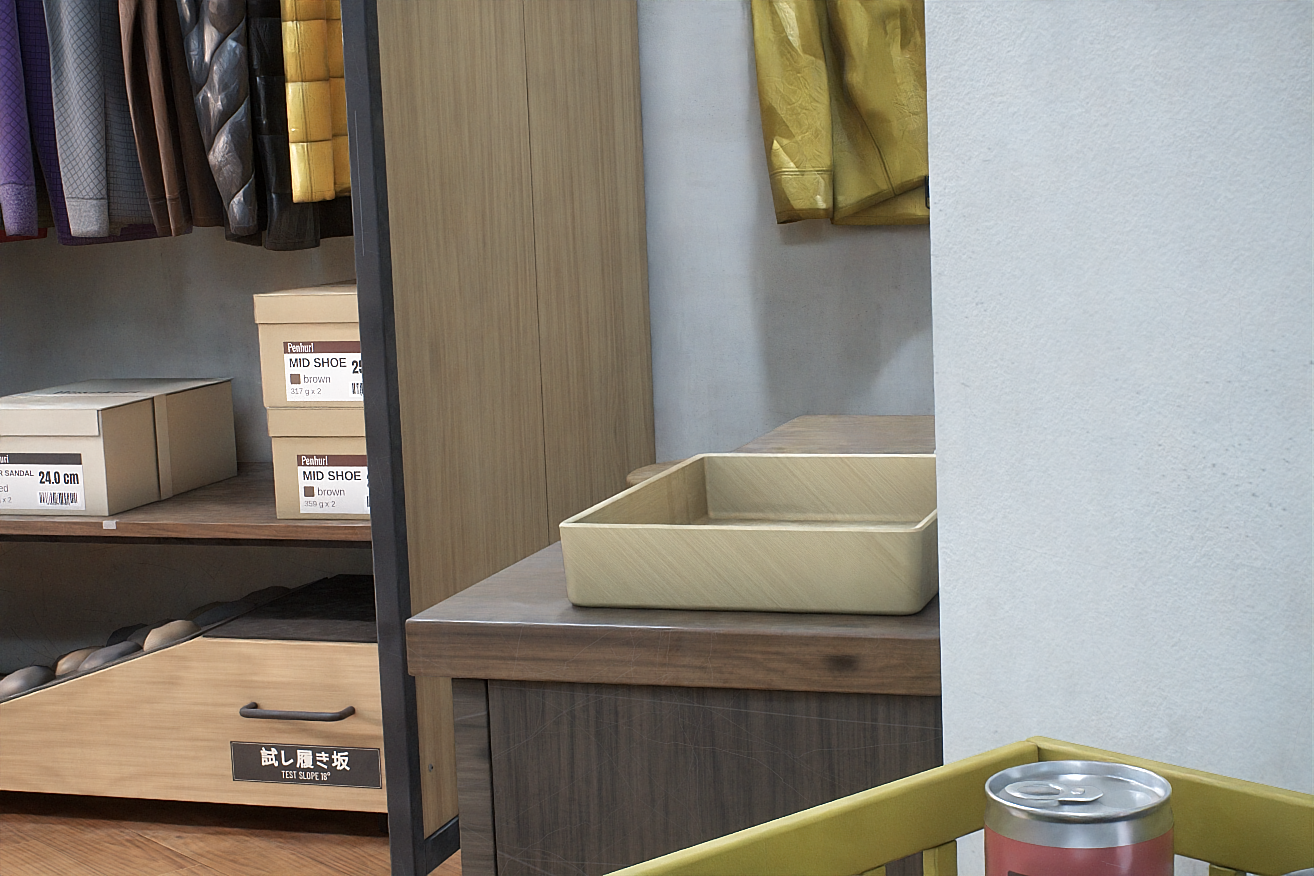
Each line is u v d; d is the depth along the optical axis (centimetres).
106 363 324.0
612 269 281.7
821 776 86.4
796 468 106.9
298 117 254.2
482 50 241.0
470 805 91.7
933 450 130.9
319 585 299.1
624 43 286.0
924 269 285.3
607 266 279.9
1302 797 63.0
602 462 278.3
